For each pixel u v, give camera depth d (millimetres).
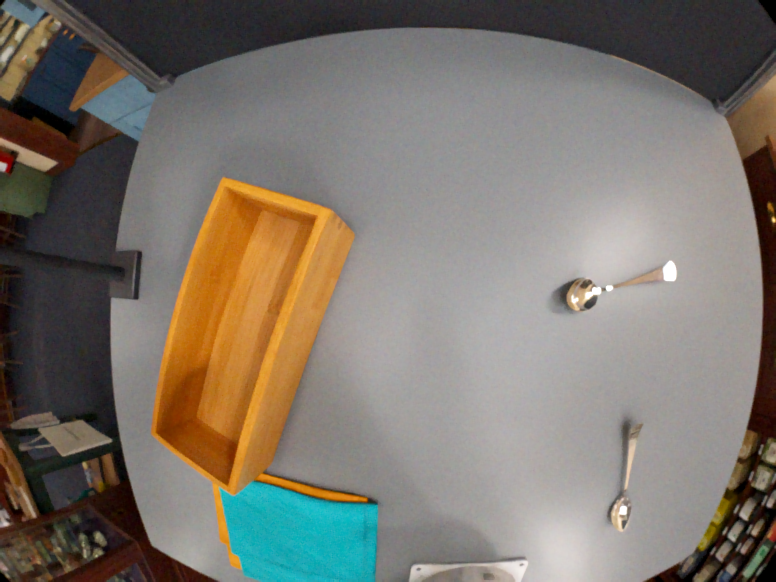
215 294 276
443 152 292
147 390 323
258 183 317
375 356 287
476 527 260
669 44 190
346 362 290
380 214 296
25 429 748
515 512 256
